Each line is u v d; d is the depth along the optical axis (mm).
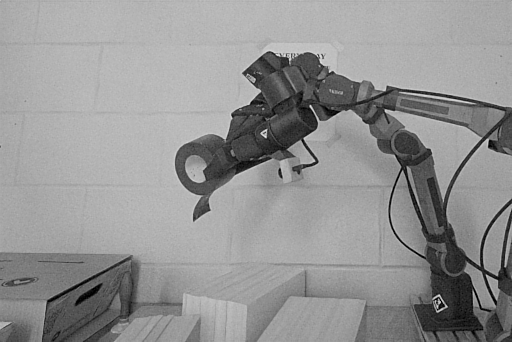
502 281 640
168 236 1246
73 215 1265
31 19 1376
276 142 713
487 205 1233
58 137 1307
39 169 1292
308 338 776
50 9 1380
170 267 1231
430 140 1270
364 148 1272
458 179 1248
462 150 1262
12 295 901
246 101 1308
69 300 949
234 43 1341
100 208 1266
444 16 1334
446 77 1301
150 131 1301
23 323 875
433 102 689
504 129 647
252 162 784
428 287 1200
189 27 1354
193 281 1223
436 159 1260
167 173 1278
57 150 1300
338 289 1206
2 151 1305
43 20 1374
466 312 1004
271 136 713
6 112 1326
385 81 1305
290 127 704
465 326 960
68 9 1378
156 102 1316
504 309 626
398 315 1124
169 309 1154
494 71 1299
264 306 972
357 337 804
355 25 1338
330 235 1232
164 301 1216
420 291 1199
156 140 1296
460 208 1234
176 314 1124
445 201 578
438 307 998
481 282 1198
